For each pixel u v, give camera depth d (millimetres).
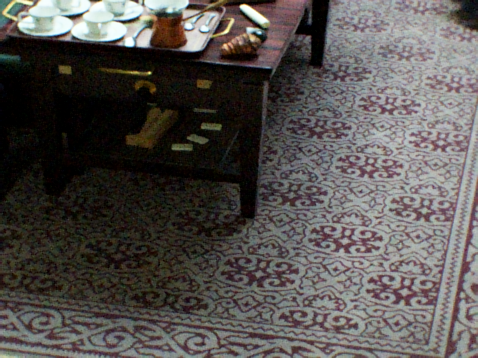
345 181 3488
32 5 3096
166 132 3389
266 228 3289
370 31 4292
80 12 3094
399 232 3283
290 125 3744
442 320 2979
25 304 3005
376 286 3086
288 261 3168
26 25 3006
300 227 3295
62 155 3315
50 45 2949
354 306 3018
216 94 3090
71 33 2995
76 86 3155
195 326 2945
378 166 3557
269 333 2928
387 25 4334
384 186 3469
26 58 2987
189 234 3261
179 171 3275
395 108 3841
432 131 3727
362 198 3417
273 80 3982
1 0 3546
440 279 3114
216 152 3308
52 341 2892
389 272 3135
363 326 2955
